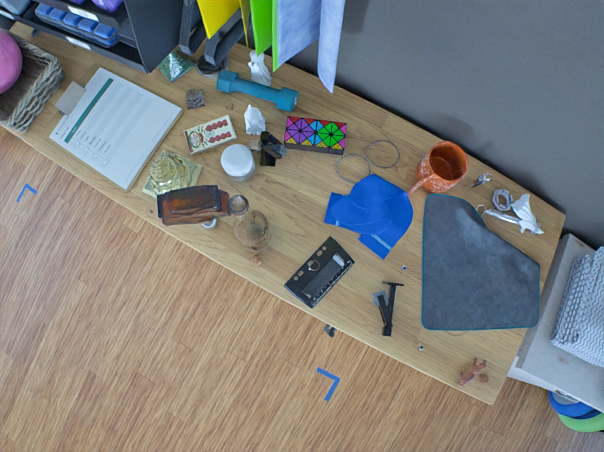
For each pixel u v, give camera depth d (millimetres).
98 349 1539
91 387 1503
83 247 1631
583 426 1223
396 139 813
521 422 1467
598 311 671
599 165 590
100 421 1472
